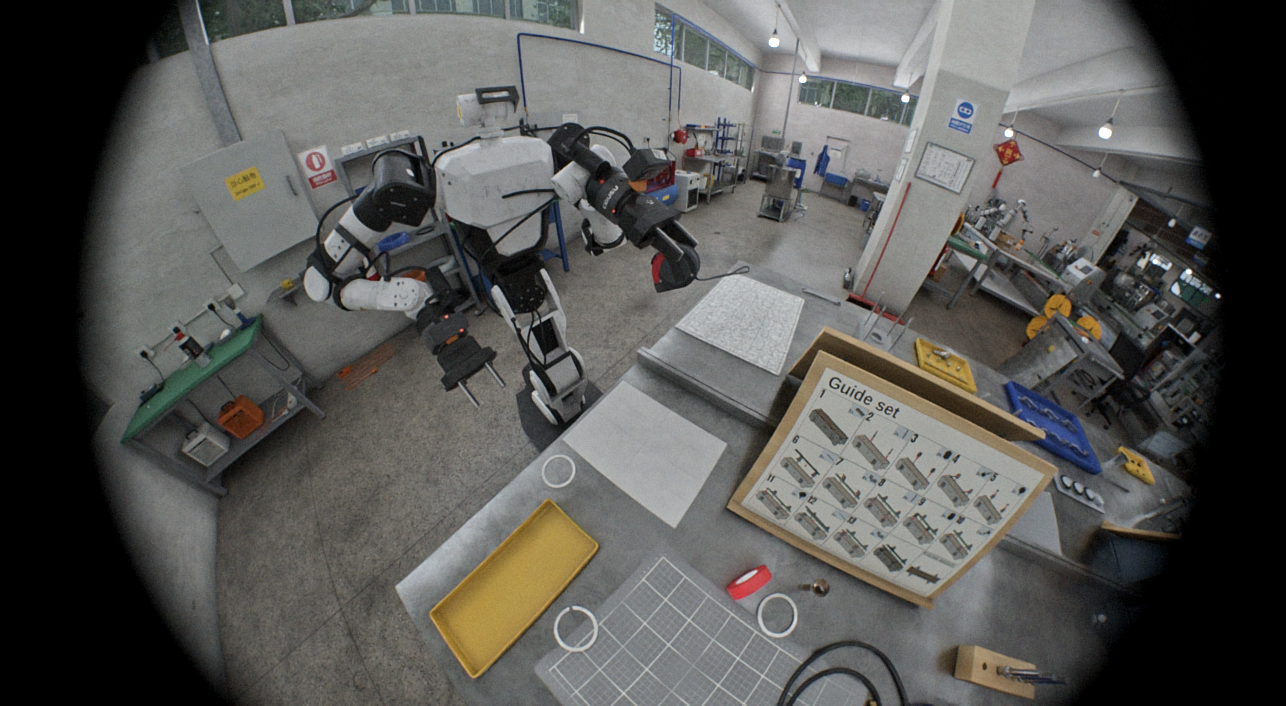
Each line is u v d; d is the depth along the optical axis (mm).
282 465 892
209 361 576
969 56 893
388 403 1411
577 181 444
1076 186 2155
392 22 919
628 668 236
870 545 305
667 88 3400
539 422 1266
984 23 689
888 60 3453
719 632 276
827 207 5408
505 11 1468
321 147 984
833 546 337
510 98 424
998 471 208
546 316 806
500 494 438
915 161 1577
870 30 2591
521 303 739
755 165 7246
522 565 344
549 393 909
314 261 347
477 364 463
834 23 2772
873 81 4212
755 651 248
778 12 2336
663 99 3453
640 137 3475
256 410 877
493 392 1574
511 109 449
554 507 430
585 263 2873
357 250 397
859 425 326
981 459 225
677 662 244
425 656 500
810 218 4551
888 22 2165
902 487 287
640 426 576
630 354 1873
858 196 5933
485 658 220
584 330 2052
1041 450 385
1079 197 2181
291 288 1020
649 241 427
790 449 380
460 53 1390
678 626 286
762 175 6909
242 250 711
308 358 1313
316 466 970
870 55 3549
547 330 865
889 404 303
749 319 863
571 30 1998
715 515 429
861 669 194
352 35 785
